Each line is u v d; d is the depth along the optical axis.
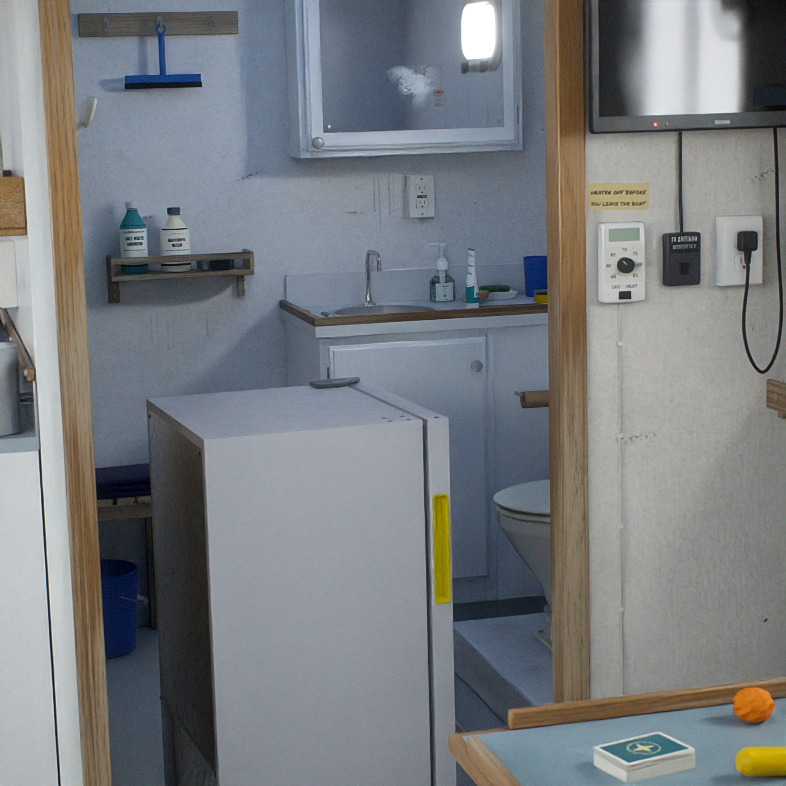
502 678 4.133
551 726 2.049
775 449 3.204
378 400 3.454
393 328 4.597
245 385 4.981
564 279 3.041
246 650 3.185
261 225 4.925
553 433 3.123
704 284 3.121
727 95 2.985
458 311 4.634
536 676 4.104
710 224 3.107
